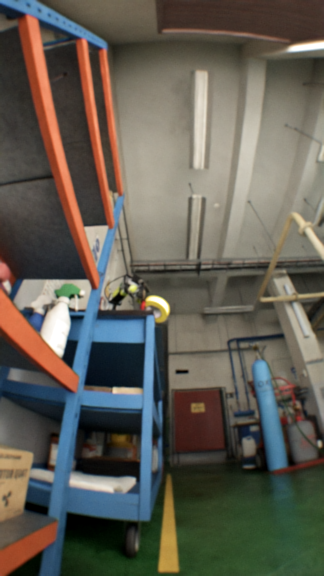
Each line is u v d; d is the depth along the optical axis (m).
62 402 0.639
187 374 5.546
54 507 0.329
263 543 0.362
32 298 1.044
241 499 0.858
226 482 1.442
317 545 0.288
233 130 3.311
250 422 2.673
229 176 3.884
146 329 0.843
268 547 0.336
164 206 4.368
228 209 4.110
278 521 0.485
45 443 0.936
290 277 5.778
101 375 1.147
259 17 0.879
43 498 0.410
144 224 4.667
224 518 0.609
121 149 3.466
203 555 0.345
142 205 4.357
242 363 5.640
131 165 3.792
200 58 2.566
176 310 6.806
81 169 0.935
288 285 4.472
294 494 0.748
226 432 4.203
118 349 0.885
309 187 3.516
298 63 2.435
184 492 1.185
